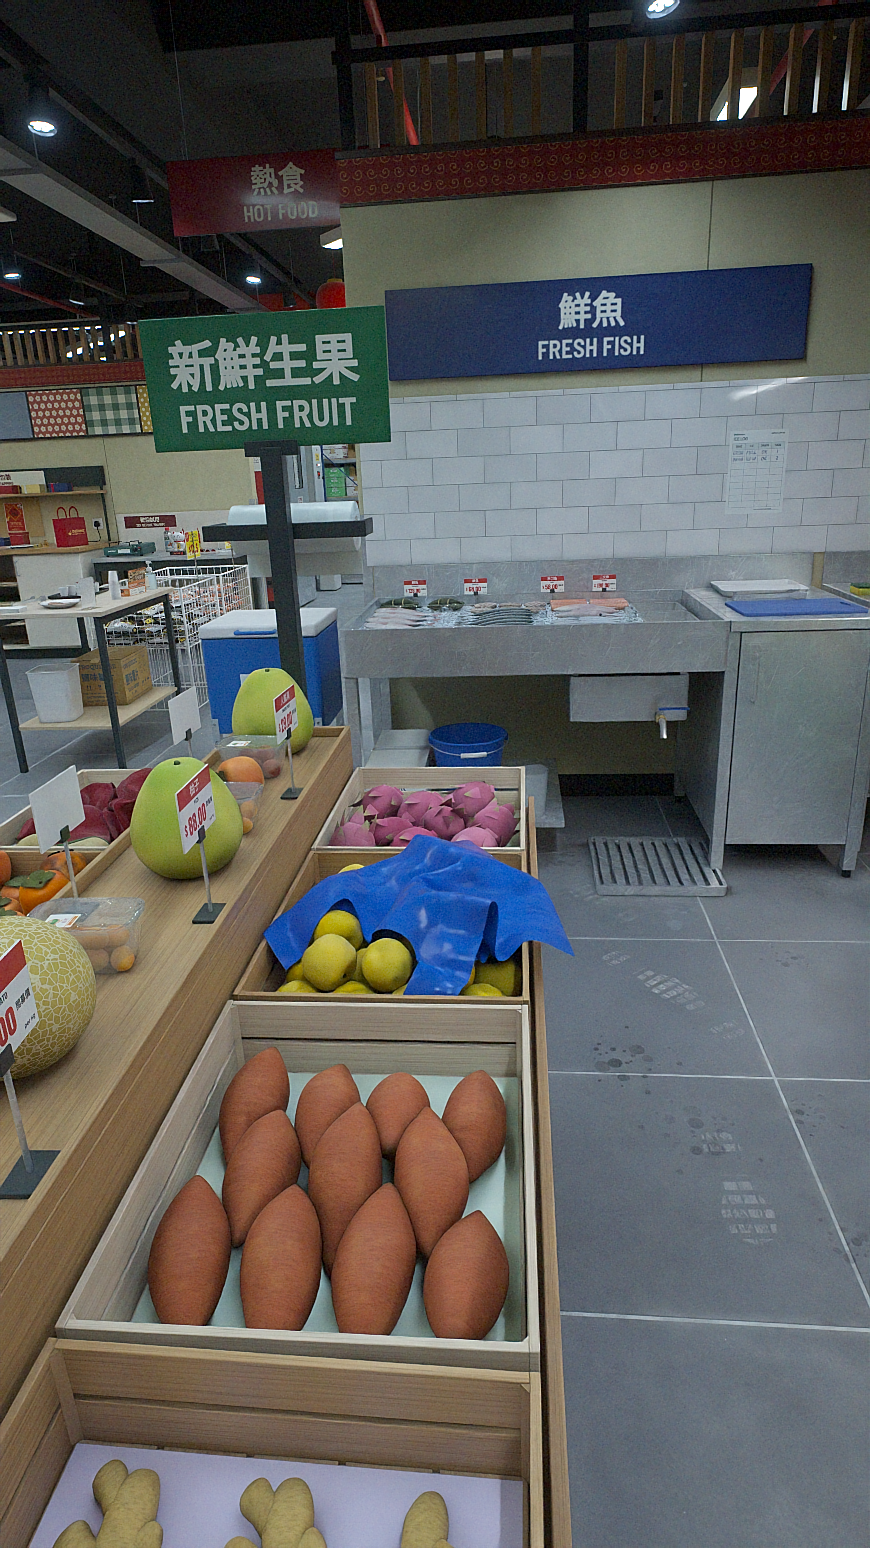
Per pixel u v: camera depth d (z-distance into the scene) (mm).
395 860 1261
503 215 3025
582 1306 1452
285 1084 887
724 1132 1816
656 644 2678
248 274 5043
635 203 2977
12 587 7684
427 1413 564
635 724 3587
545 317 3099
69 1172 630
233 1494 571
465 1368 556
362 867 1243
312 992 1030
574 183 2973
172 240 7087
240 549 1723
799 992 2281
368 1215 703
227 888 1079
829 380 3094
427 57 2924
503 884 1170
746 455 3200
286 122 4842
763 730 2748
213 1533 550
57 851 1331
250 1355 570
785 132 2870
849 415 3125
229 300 7024
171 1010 816
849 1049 2054
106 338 6973
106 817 1501
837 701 2696
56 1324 596
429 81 2946
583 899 2820
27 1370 575
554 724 3620
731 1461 1218
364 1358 579
